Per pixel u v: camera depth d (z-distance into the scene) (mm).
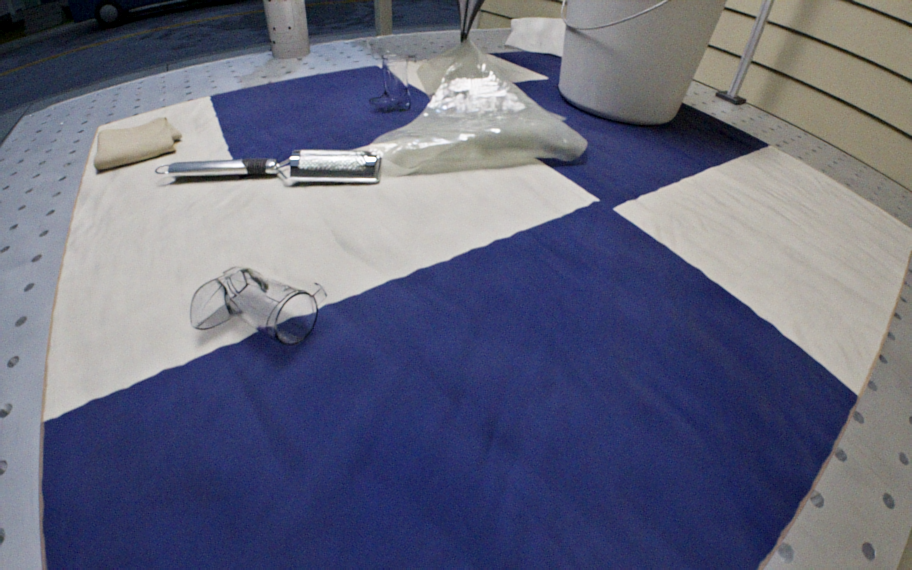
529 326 300
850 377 276
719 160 562
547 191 446
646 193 462
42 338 255
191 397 237
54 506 172
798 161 611
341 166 428
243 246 347
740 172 539
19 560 147
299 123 551
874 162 714
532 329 298
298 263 335
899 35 571
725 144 617
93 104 642
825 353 294
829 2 662
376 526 194
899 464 218
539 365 275
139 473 197
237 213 384
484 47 969
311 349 272
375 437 230
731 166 551
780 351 294
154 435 215
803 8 714
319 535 188
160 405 230
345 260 341
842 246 421
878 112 668
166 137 471
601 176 483
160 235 353
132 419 220
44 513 168
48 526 164
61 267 312
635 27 509
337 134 527
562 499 210
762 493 210
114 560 161
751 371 279
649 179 490
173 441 214
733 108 797
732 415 251
